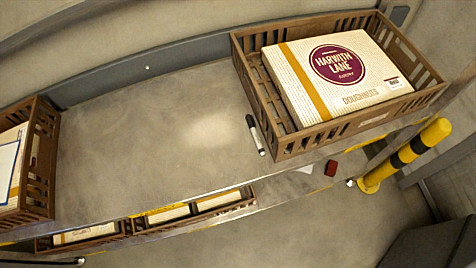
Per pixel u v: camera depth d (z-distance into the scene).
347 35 0.749
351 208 1.375
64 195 0.562
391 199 1.387
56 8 0.421
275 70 0.663
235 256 1.256
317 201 1.407
